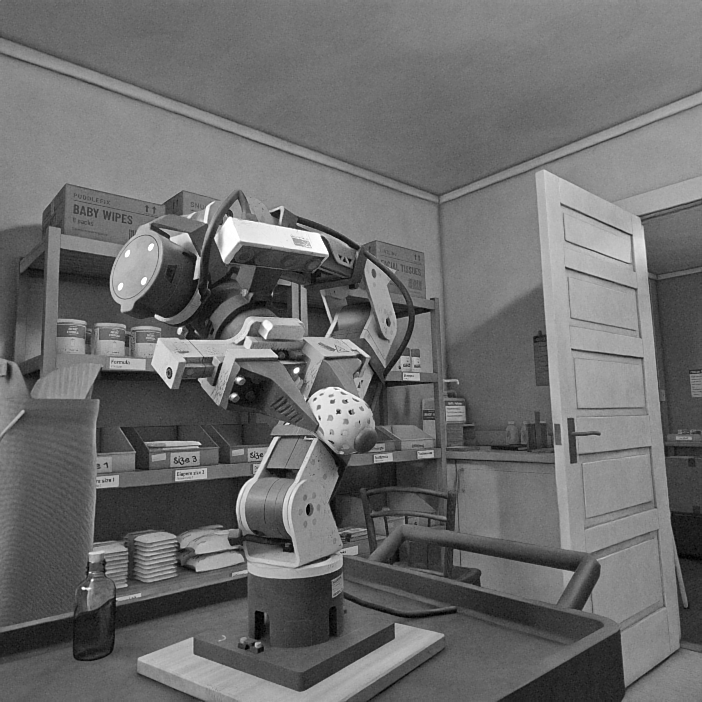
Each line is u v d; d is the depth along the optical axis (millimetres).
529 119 2878
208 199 2212
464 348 3628
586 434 2127
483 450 2972
